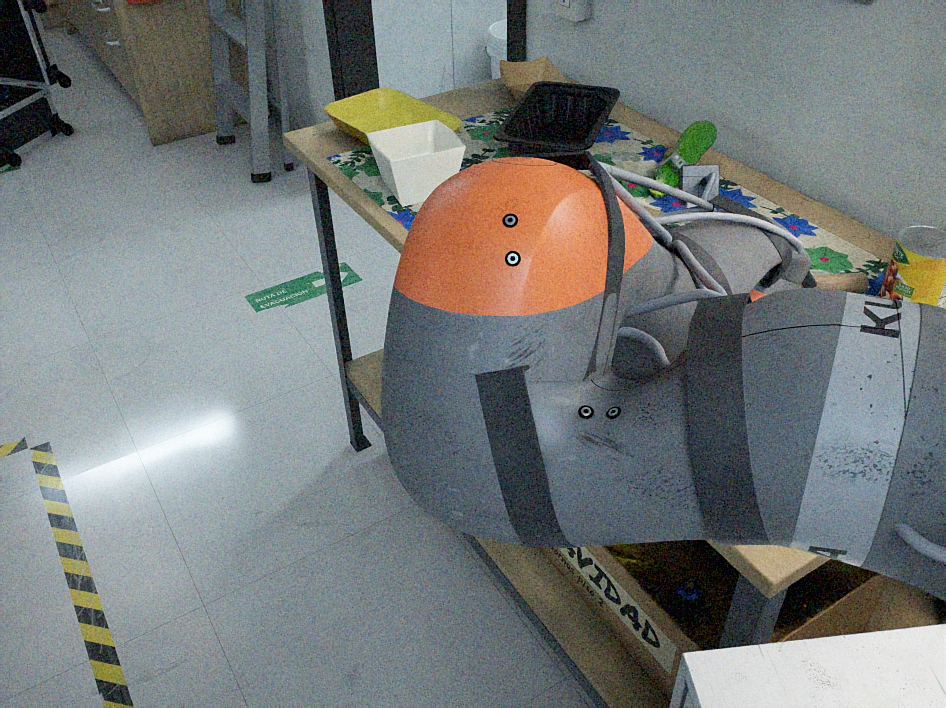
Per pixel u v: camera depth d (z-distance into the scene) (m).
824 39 1.218
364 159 1.450
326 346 2.345
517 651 1.593
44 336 2.414
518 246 0.433
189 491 1.932
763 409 0.389
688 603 1.316
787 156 1.349
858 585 1.301
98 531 1.846
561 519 0.450
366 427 2.085
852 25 1.173
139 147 3.403
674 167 1.303
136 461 2.012
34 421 2.131
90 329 2.435
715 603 1.370
